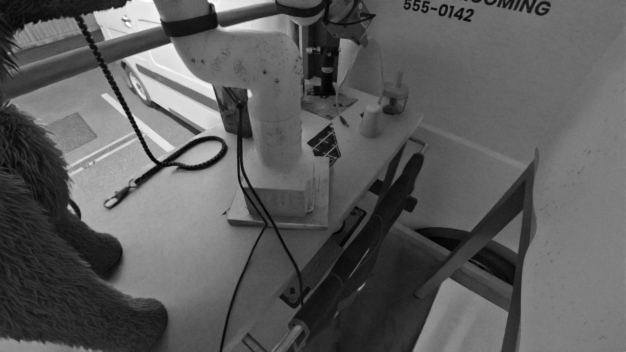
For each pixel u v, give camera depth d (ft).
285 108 1.045
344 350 3.046
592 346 0.469
